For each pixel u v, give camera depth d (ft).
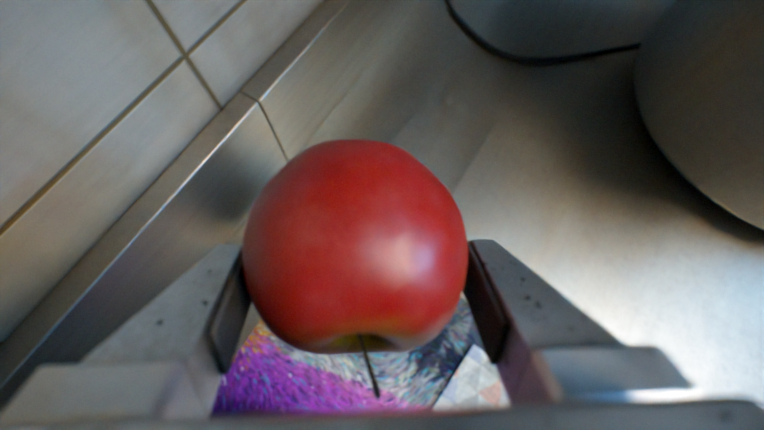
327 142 0.305
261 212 0.266
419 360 0.934
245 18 0.789
